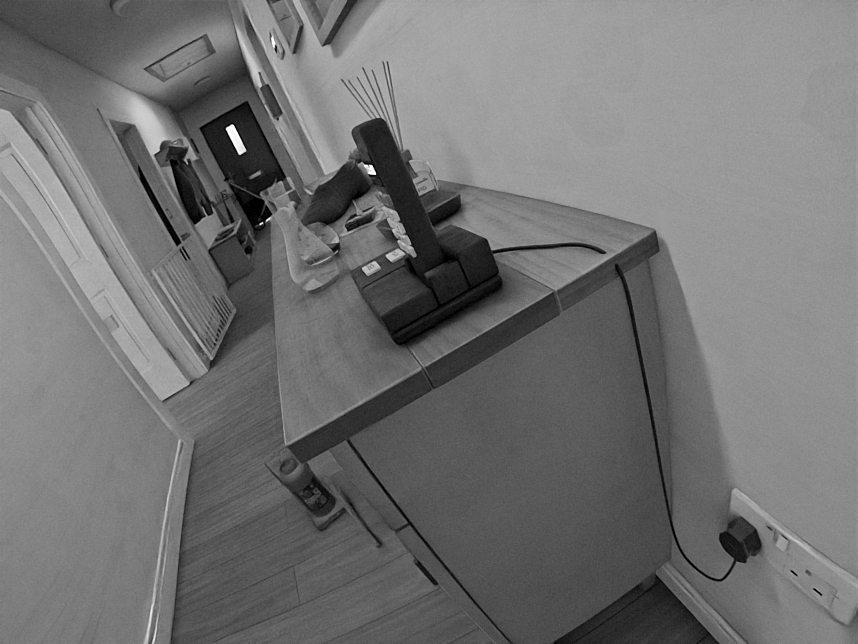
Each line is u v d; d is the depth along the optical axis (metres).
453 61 0.548
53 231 2.095
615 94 0.330
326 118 1.721
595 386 0.446
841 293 0.223
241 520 1.466
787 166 0.218
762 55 0.196
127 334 2.485
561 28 0.335
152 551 1.290
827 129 0.187
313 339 0.471
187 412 2.409
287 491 1.513
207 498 1.648
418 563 0.460
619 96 0.328
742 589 0.505
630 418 0.487
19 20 2.031
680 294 0.395
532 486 0.470
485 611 0.546
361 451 0.379
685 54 0.241
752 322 0.316
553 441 0.454
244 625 1.067
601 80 0.335
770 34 0.187
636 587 0.797
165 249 3.115
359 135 0.331
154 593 1.154
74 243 2.174
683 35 0.233
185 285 3.006
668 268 0.394
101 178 2.346
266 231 6.624
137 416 1.697
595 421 0.466
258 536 1.369
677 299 0.404
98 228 2.229
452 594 0.506
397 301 0.378
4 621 0.750
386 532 1.206
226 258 4.529
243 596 1.163
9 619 0.757
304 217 0.911
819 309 0.244
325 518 1.311
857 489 0.272
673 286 0.400
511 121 0.513
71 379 1.336
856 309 0.218
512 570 0.524
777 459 0.347
